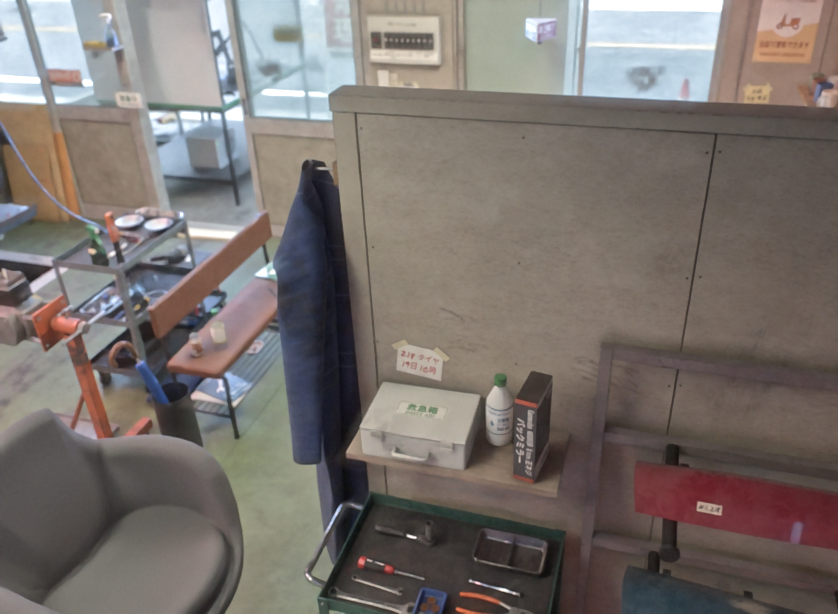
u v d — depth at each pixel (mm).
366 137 1760
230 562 2416
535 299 1840
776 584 2057
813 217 1546
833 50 4007
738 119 1489
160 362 4065
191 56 5727
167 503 2577
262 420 3858
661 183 1605
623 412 1927
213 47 5668
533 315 1864
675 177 1590
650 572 1959
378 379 2122
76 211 6134
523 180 1696
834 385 1639
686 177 1583
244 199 6426
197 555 2372
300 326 1885
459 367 2014
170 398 3500
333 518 2198
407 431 1901
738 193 1567
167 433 3407
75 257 3839
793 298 1644
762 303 1671
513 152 1670
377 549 2142
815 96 3807
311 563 2059
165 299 3491
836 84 3905
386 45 4650
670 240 1662
